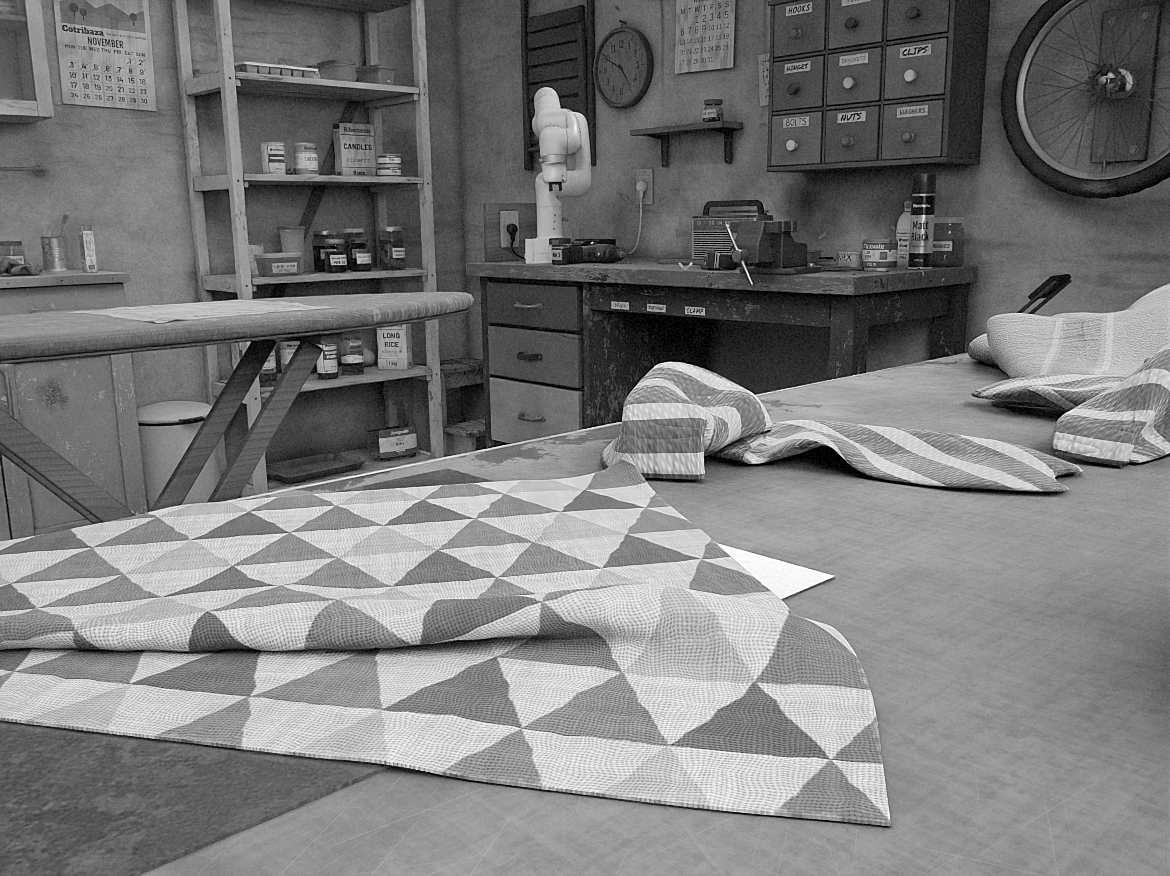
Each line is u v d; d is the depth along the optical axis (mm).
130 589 328
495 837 199
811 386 720
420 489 450
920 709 249
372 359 3969
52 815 207
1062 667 270
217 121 3559
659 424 467
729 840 197
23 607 309
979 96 2625
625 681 262
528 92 3861
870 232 2941
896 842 196
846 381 739
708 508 422
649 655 272
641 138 3523
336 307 1685
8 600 316
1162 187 2377
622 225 3650
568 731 238
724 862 191
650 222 3551
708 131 3286
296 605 288
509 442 3366
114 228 3379
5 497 3037
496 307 3310
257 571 347
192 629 278
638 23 3456
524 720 242
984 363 818
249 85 3401
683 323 3318
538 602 273
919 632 294
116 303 2994
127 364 3039
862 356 2424
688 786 214
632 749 229
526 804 211
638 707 249
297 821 206
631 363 3180
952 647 284
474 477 474
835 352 2426
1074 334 705
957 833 199
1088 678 264
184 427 3315
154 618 284
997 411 620
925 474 457
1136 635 290
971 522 398
